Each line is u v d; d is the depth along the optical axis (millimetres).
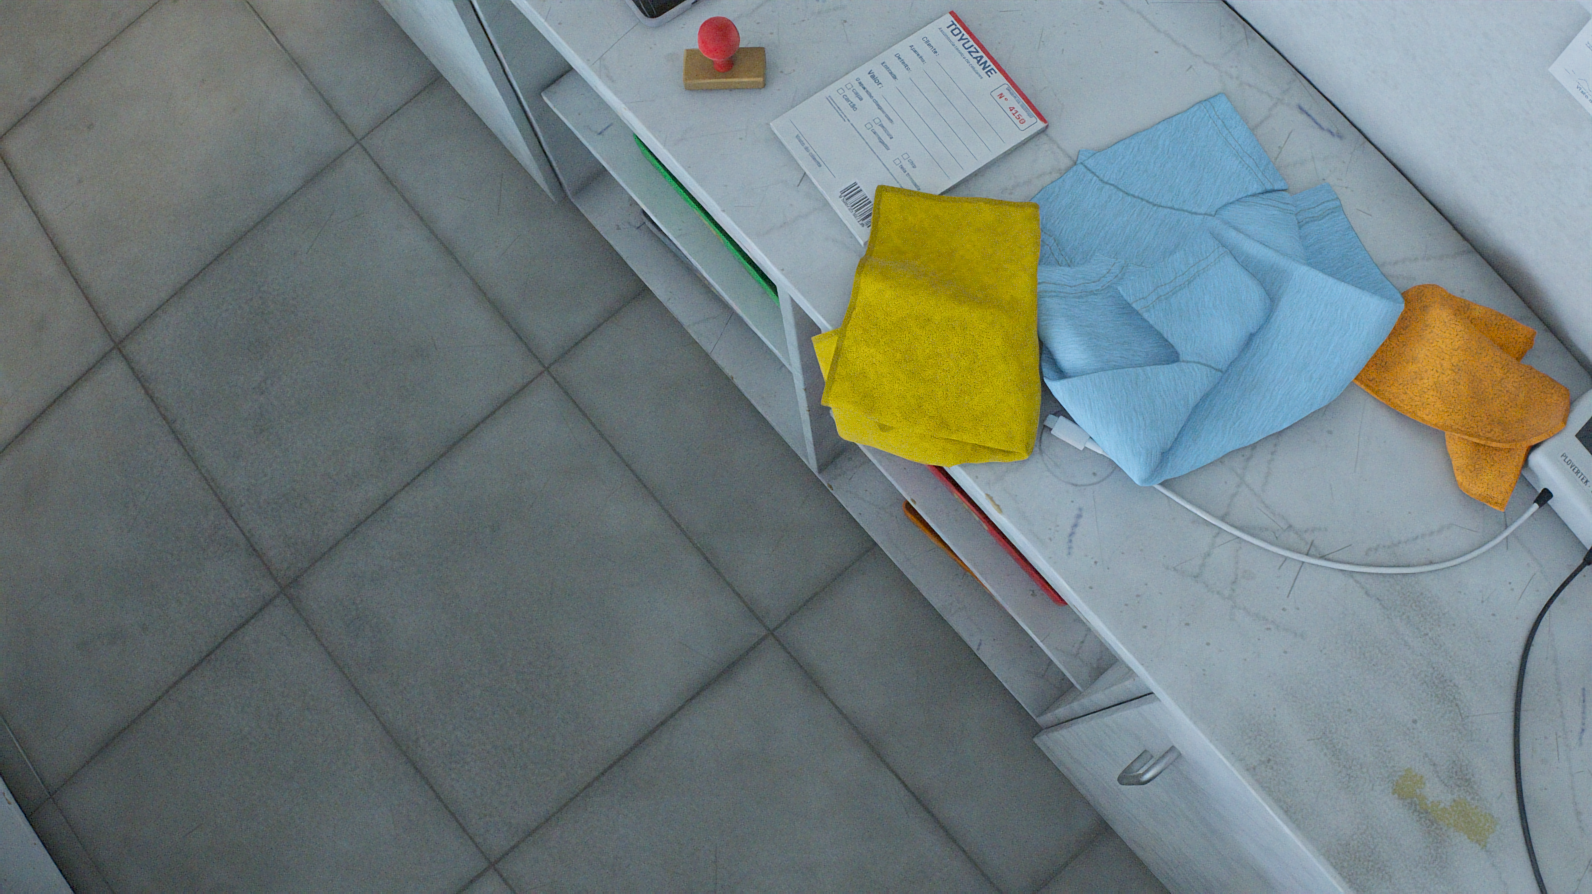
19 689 1751
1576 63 682
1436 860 800
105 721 1738
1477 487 839
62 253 1905
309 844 1695
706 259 1465
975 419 863
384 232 1891
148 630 1767
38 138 1954
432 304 1863
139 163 1934
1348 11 837
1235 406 859
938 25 935
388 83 1947
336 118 1937
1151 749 1038
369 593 1771
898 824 1684
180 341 1864
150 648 1761
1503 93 765
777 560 1767
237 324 1866
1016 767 1696
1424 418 854
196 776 1719
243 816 1705
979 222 891
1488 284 888
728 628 1748
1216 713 828
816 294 899
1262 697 829
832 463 1686
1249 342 871
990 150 912
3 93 1978
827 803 1693
